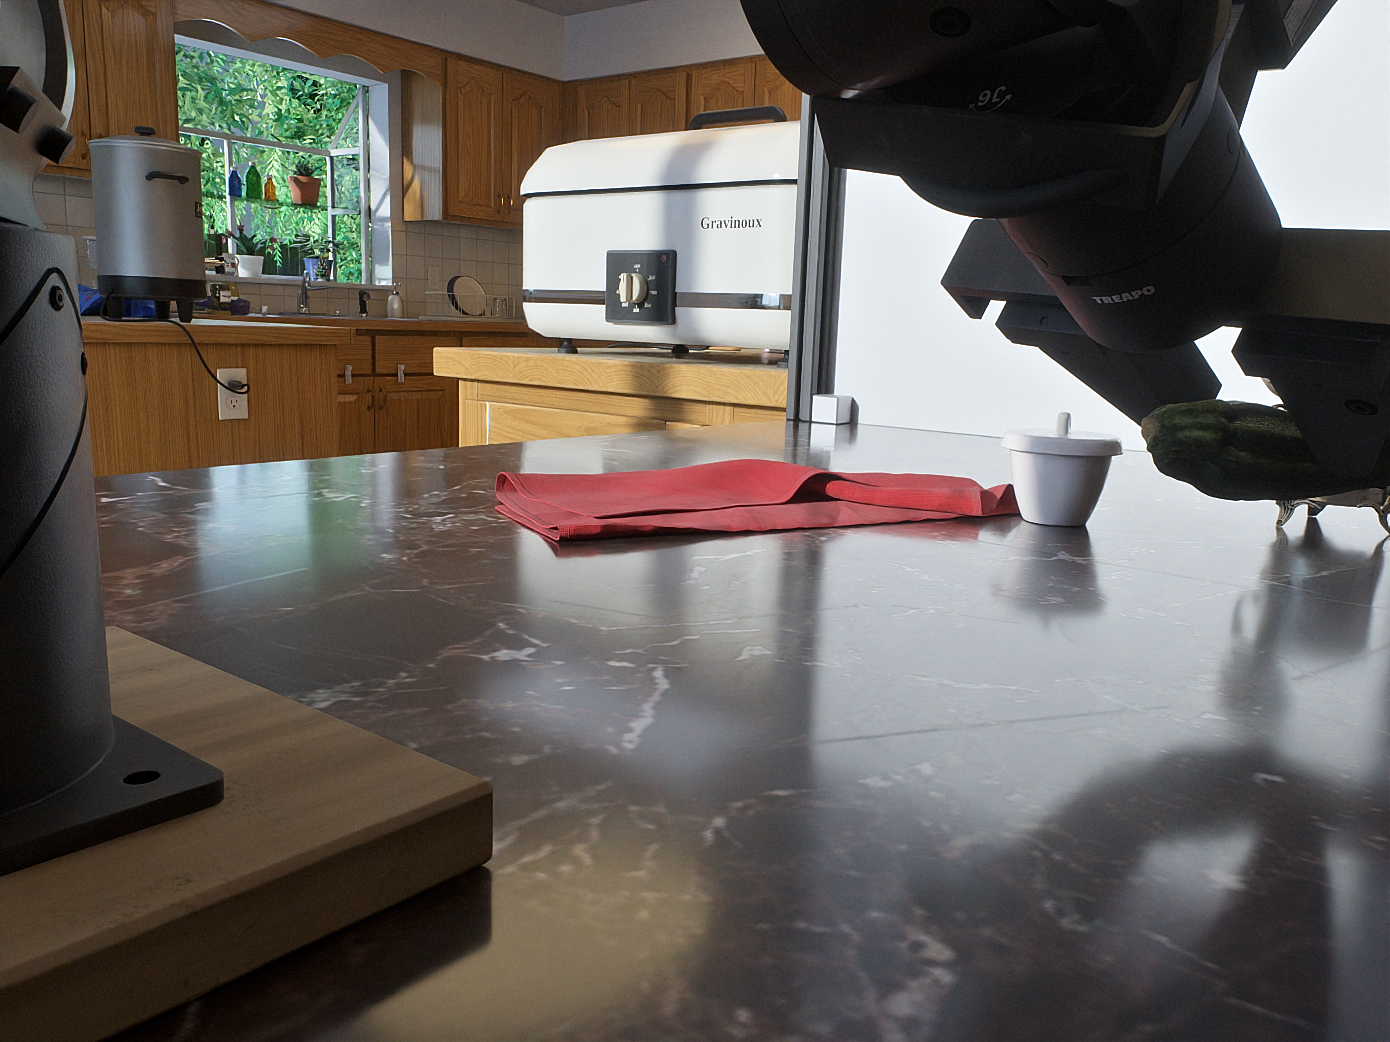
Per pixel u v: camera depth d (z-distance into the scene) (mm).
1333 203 832
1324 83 827
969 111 243
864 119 256
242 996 158
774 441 912
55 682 174
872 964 171
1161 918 188
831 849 208
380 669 302
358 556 437
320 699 277
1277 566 483
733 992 163
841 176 1084
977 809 228
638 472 625
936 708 287
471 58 5250
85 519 182
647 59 5341
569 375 1430
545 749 251
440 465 700
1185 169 256
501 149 5436
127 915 149
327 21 4651
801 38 236
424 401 4913
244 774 194
